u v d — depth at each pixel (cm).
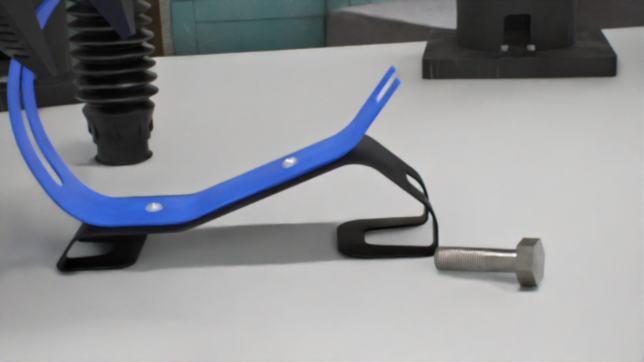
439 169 56.7
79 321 39.7
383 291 41.2
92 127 59.6
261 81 80.7
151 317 39.8
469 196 52.1
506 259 41.3
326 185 54.7
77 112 72.9
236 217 50.4
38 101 74.3
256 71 84.6
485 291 40.9
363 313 39.4
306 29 281.1
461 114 68.2
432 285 41.6
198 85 80.2
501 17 79.2
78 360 36.7
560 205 50.3
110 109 58.6
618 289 40.7
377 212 50.3
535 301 39.8
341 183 55.0
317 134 64.8
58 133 67.5
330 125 66.8
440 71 78.5
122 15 45.4
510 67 77.7
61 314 40.4
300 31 281.0
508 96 72.6
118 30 45.9
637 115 66.1
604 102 69.7
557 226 47.5
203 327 38.8
